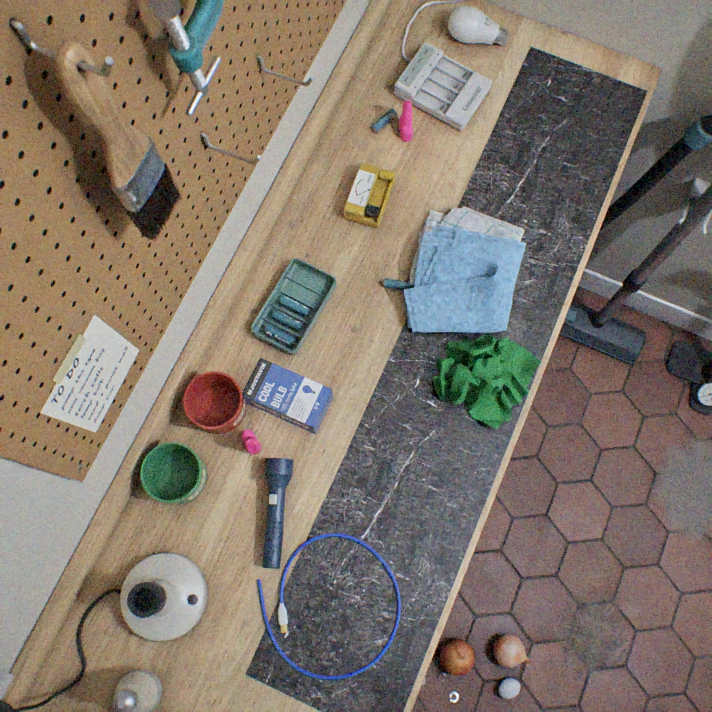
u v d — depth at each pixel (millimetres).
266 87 906
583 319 2075
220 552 1063
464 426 1118
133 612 928
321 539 1069
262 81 886
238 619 1038
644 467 2010
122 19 566
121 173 569
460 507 1085
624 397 2063
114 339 788
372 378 1137
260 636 1033
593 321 2056
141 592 961
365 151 1245
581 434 2031
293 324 1140
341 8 1054
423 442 1110
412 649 1030
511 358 1146
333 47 1174
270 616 1040
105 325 754
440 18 1321
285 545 1067
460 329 1136
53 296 637
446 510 1083
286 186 1181
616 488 1993
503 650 1809
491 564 1933
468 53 1302
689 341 2111
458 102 1246
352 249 1196
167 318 911
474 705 1842
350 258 1191
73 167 585
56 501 881
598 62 1301
